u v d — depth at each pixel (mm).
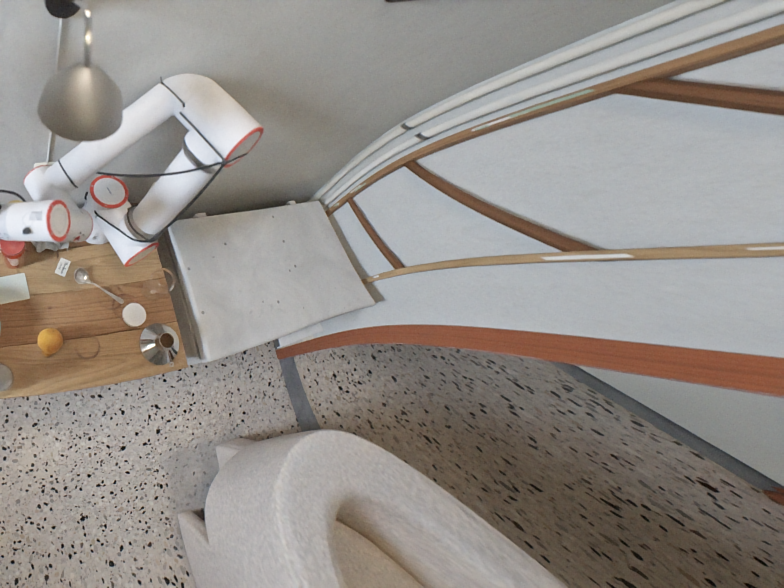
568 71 684
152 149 929
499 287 762
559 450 1328
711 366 636
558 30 643
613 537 1209
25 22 573
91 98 438
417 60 655
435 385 1424
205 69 686
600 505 1251
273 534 717
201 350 917
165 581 1037
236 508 847
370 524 805
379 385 1414
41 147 880
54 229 595
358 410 1351
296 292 969
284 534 702
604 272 678
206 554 939
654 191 642
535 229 698
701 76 618
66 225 628
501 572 709
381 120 865
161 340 892
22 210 627
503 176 738
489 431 1338
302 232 1108
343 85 717
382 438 1290
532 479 1266
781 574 1219
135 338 900
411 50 627
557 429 1369
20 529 1154
